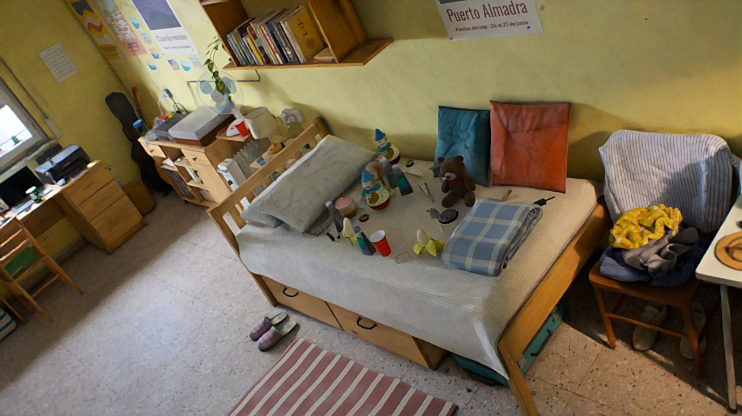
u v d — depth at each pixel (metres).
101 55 6.019
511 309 2.483
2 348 5.153
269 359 3.691
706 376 2.524
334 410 3.171
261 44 3.674
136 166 6.385
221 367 3.813
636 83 2.448
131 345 4.408
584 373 2.761
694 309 2.756
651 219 2.400
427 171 3.436
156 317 4.565
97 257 5.804
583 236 2.737
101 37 5.758
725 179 2.316
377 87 3.543
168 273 5.013
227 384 3.668
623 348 2.781
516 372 2.514
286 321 3.910
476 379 2.954
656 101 2.442
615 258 2.550
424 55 3.124
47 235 5.914
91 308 5.074
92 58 5.968
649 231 2.398
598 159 2.825
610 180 2.641
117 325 4.699
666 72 2.335
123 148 6.275
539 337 2.905
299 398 3.334
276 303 4.080
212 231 5.277
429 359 3.086
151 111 6.162
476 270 2.598
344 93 3.794
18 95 5.599
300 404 3.298
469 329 2.526
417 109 3.437
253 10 3.853
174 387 3.845
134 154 6.112
